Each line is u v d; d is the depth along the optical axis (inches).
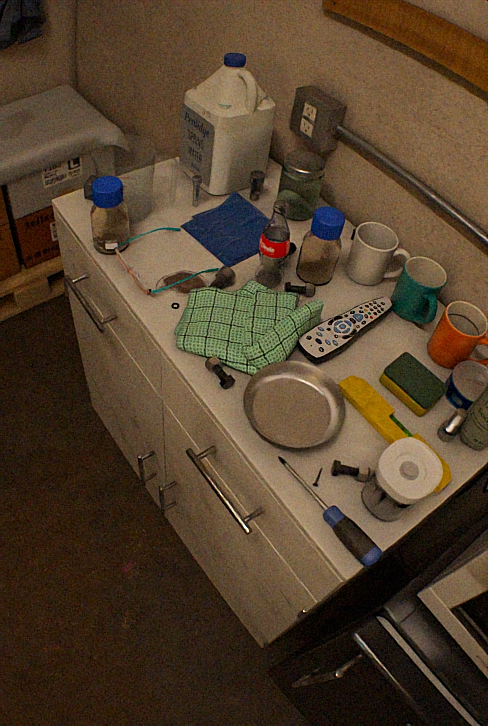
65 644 53.93
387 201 40.30
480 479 45.11
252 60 44.41
